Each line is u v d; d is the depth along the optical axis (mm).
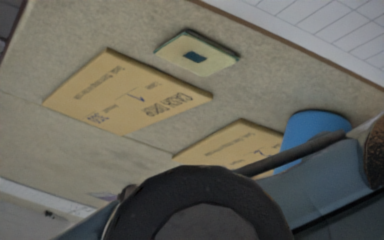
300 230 64
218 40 311
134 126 483
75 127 547
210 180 61
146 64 364
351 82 323
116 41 340
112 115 467
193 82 376
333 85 333
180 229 58
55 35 349
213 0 264
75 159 689
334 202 68
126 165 655
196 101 395
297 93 356
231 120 431
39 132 600
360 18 248
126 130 500
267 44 303
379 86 312
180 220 59
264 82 352
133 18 307
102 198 933
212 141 476
